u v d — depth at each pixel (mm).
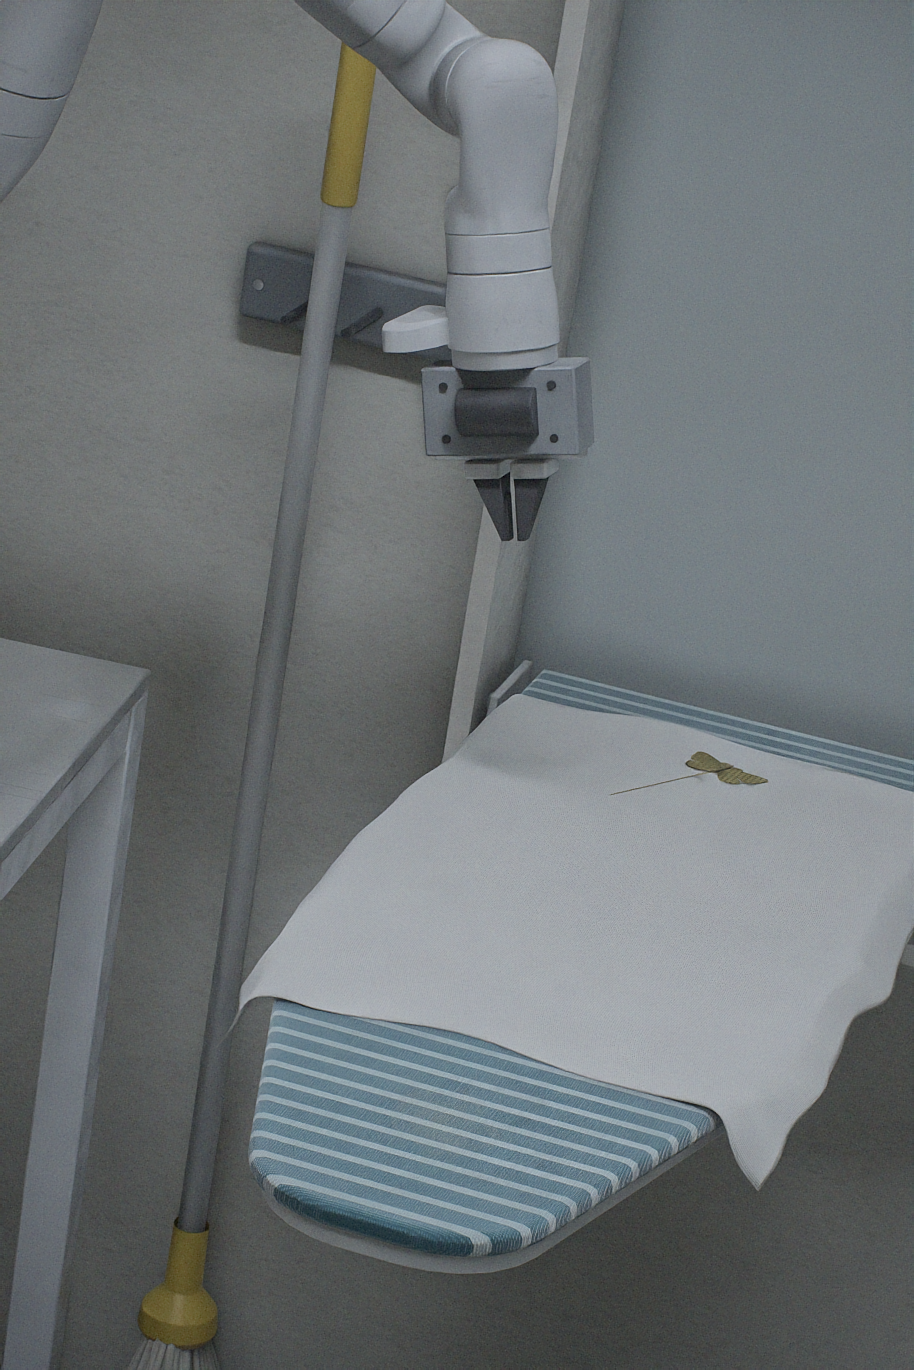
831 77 2819
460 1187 2186
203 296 3034
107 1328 3367
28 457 3125
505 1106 2288
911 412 2880
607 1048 2379
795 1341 3165
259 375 3041
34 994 3283
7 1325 3062
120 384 3080
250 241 3008
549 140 2518
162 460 3089
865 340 2873
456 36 2543
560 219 2825
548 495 2989
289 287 2987
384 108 2940
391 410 3016
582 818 2717
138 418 3084
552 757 2816
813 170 2845
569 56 2764
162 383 3068
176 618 3130
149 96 2995
